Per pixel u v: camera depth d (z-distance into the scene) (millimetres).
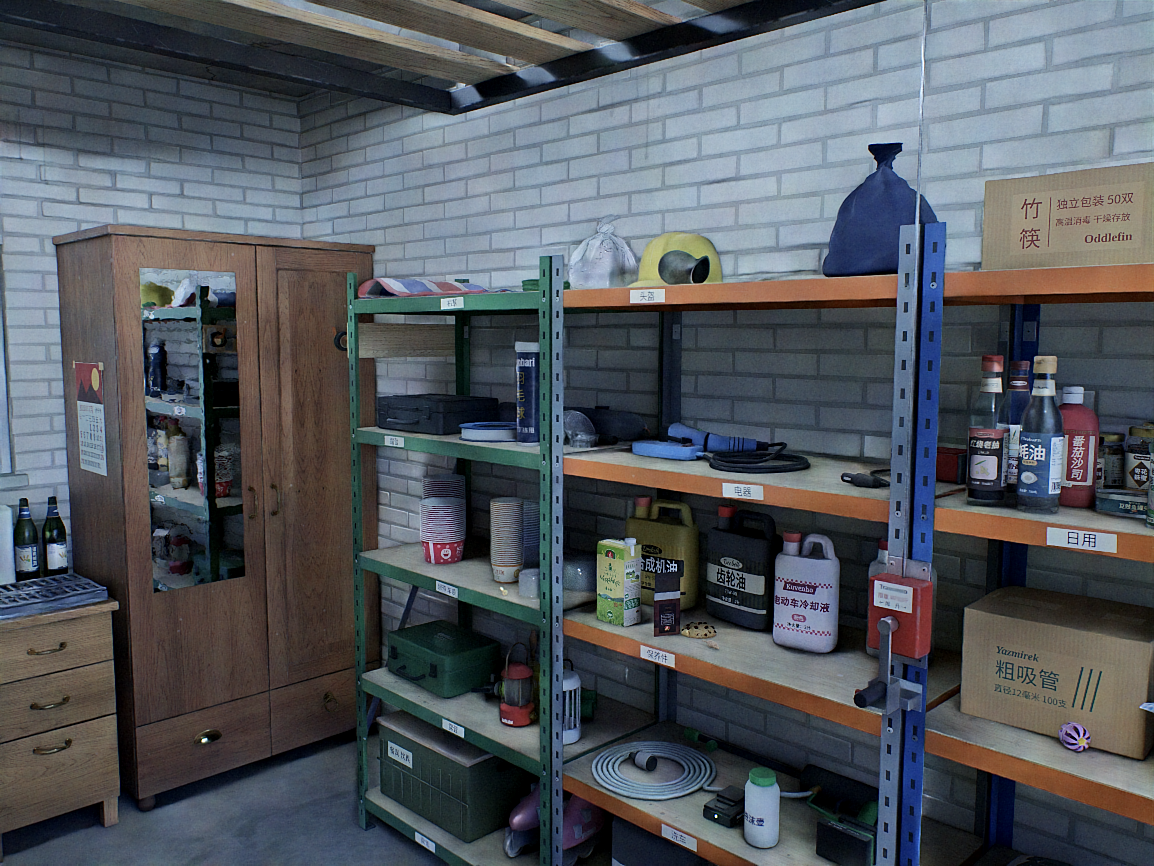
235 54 1244
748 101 2386
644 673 2778
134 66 3488
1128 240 1471
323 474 3521
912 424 1650
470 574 2743
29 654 2868
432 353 3166
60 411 3398
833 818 2074
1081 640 1595
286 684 3477
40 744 2912
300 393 3431
